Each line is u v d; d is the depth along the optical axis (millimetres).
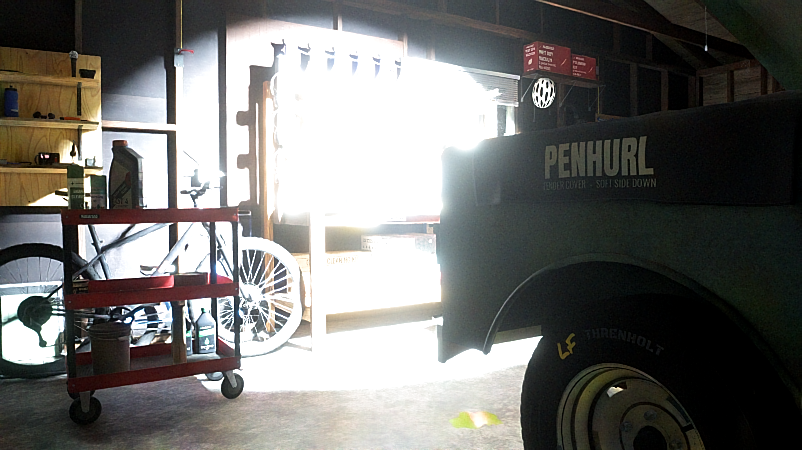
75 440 2180
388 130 4722
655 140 1103
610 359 1287
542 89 5789
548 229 1378
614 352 1268
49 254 2981
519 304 1729
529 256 1435
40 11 3453
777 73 1020
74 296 2271
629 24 5308
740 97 6750
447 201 1724
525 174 1416
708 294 1033
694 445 1200
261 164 4156
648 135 1118
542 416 1459
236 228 2624
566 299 1797
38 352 3373
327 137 4273
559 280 1820
